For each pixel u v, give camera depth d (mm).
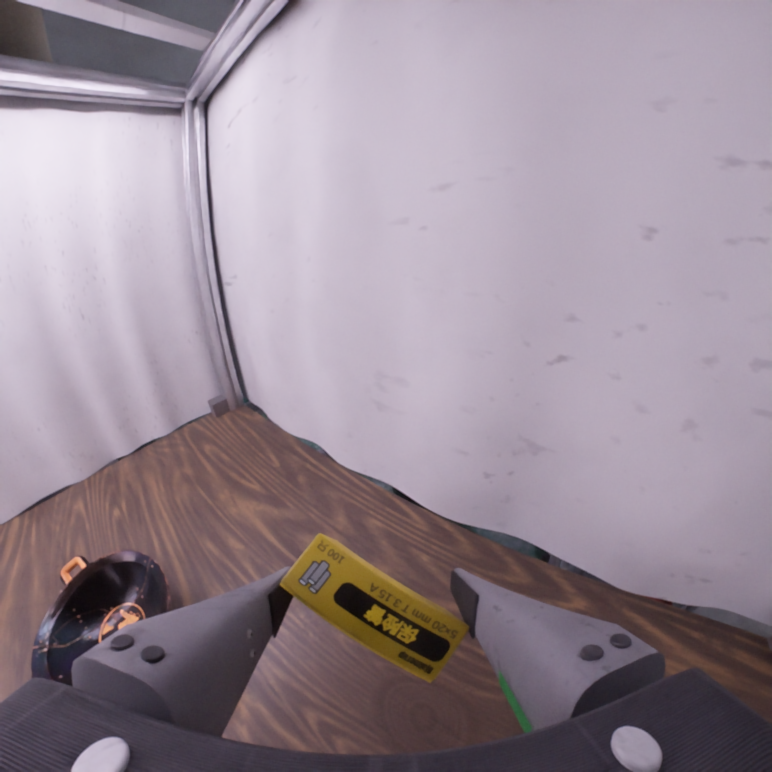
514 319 227
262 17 189
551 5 91
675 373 157
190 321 546
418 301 280
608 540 234
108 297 388
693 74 71
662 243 135
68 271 307
